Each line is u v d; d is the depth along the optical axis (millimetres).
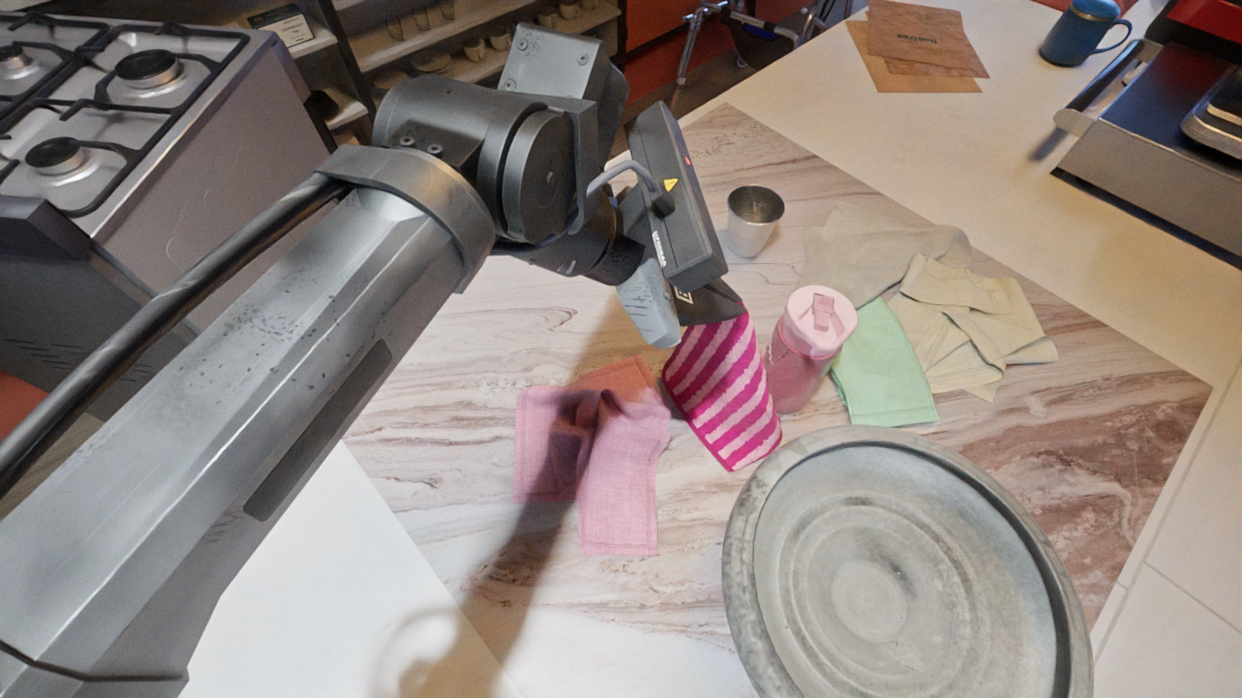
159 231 846
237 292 1017
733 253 760
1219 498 581
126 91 952
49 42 1040
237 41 1027
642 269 349
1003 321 677
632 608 513
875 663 464
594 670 485
